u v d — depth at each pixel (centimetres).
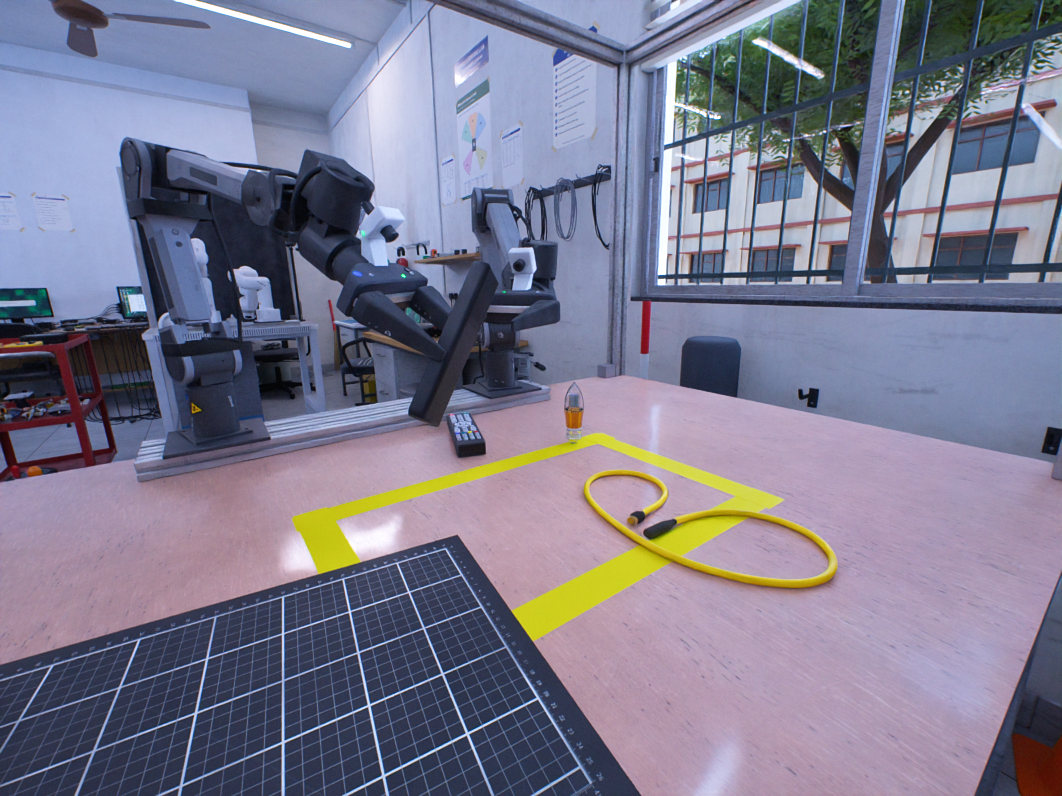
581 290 218.4
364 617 37.5
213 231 316.4
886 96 121.7
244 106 461.6
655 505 54.4
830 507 55.0
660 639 35.2
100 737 27.8
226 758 26.5
